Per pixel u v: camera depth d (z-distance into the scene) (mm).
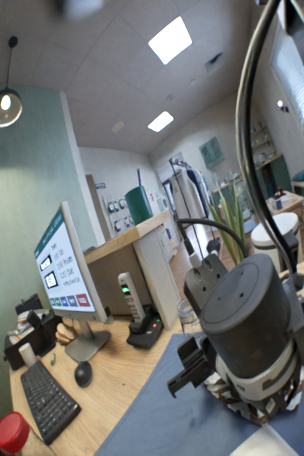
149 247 460
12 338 529
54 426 171
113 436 167
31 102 1197
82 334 612
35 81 1203
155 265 459
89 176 3150
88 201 1617
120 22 1140
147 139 4429
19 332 581
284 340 54
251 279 79
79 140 2830
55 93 1513
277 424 71
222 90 3354
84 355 448
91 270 762
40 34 774
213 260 158
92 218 1604
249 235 1626
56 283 530
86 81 1715
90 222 1569
